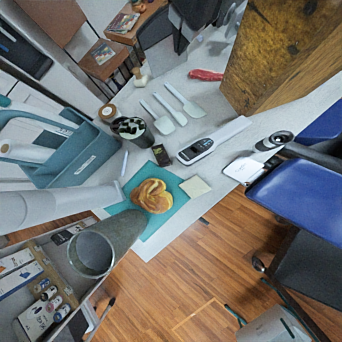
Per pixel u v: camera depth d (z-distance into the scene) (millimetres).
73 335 756
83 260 176
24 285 605
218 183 259
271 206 190
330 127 328
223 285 845
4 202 119
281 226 803
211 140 217
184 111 301
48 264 664
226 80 247
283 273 623
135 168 317
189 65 314
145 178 304
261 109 239
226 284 841
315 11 103
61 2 644
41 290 589
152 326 930
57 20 677
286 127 240
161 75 333
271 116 249
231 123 212
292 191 193
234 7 226
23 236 1419
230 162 259
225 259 862
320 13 101
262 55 160
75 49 883
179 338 873
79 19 722
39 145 305
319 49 128
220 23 295
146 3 760
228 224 885
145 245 283
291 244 626
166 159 274
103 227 170
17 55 650
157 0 739
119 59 796
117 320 1006
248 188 229
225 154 263
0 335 505
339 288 564
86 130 286
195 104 288
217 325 825
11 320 549
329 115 341
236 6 236
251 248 830
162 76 332
